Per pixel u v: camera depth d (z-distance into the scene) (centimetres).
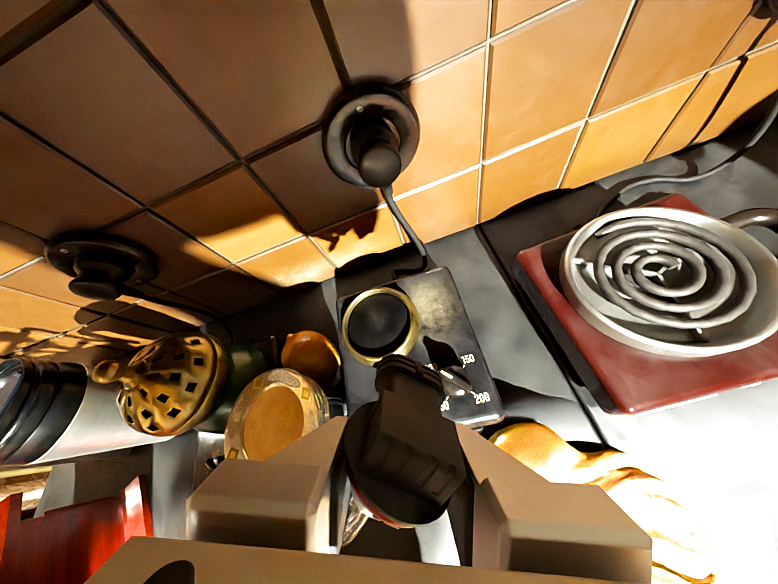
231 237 27.2
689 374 17.8
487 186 28.6
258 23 14.4
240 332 38.9
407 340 22.4
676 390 17.6
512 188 29.8
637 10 17.5
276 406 25.8
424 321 24.0
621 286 20.2
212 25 14.1
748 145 24.8
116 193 20.7
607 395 19.2
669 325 18.2
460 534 6.1
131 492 31.1
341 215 27.7
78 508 27.3
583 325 21.1
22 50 13.5
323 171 22.8
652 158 30.2
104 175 19.5
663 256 20.0
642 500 16.7
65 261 23.7
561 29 17.7
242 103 17.4
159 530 29.4
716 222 20.0
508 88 20.2
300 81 17.0
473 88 19.6
